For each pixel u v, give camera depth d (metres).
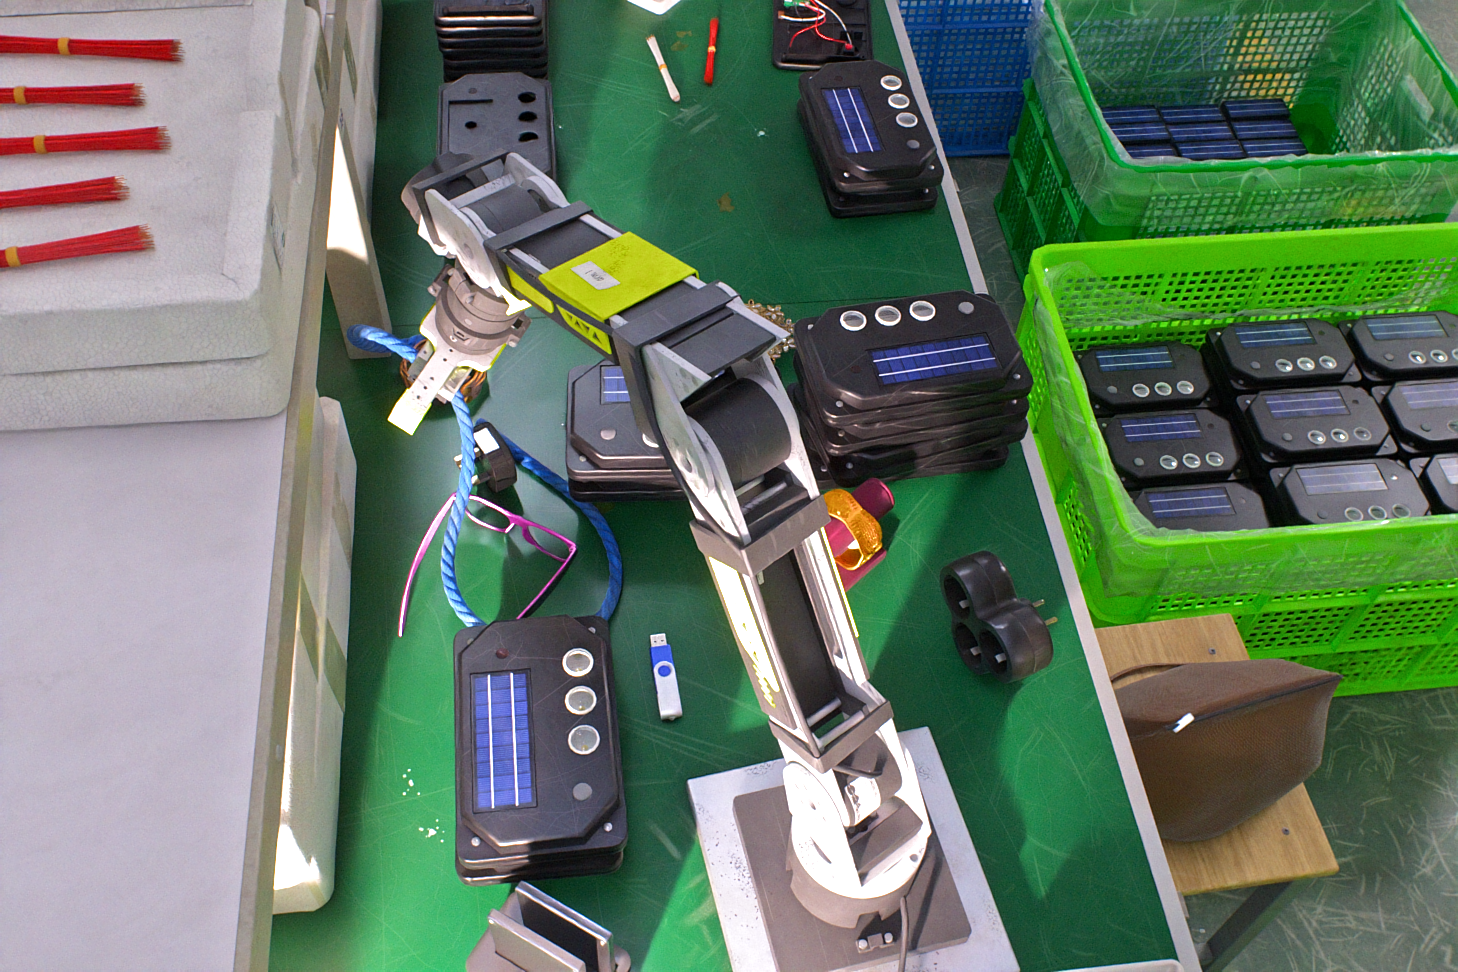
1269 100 2.445
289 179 0.885
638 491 1.198
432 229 0.981
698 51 1.651
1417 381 1.924
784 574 0.898
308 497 1.064
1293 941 1.791
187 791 0.697
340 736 1.093
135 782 0.699
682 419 0.792
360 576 1.193
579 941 0.908
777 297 1.412
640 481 1.193
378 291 1.290
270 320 0.794
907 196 1.480
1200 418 1.908
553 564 1.208
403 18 1.669
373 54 1.559
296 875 0.927
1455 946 1.795
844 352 1.202
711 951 1.011
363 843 1.050
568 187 1.499
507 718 1.016
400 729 1.108
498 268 0.903
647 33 1.669
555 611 1.179
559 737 1.008
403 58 1.622
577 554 1.215
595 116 1.572
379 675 1.136
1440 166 2.086
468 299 0.996
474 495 1.201
